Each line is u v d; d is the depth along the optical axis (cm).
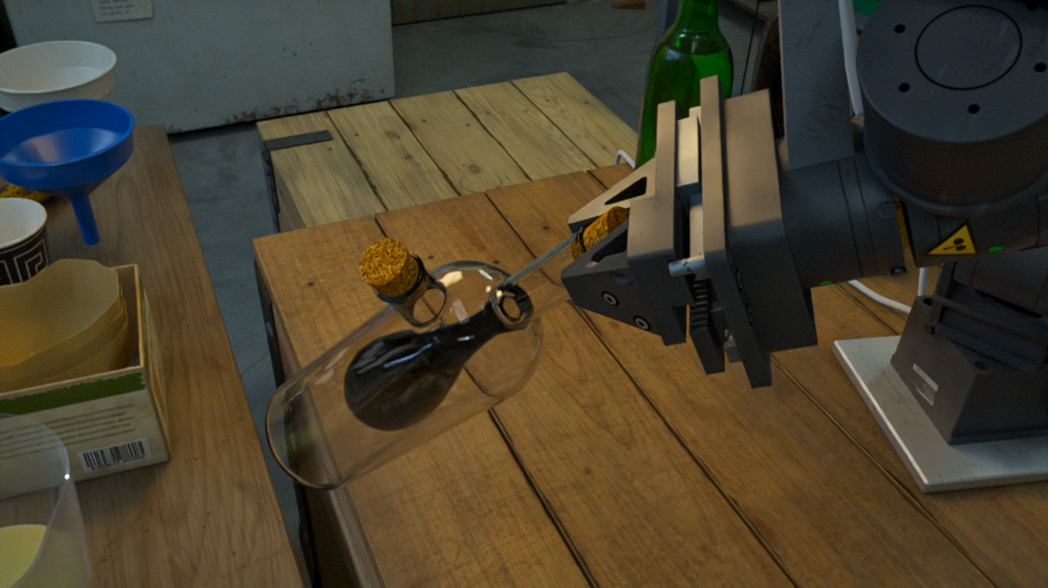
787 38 28.5
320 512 85.4
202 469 70.6
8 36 301.9
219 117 276.6
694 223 31.7
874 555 58.4
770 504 61.5
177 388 77.7
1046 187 28.8
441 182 152.0
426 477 62.6
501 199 91.7
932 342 65.8
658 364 72.5
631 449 65.1
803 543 59.0
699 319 33.7
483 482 62.3
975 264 56.8
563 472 63.2
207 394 77.2
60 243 94.2
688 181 32.5
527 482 62.4
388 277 36.5
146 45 256.2
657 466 63.9
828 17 27.8
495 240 85.8
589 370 71.7
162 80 263.4
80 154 88.9
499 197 92.0
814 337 32.6
